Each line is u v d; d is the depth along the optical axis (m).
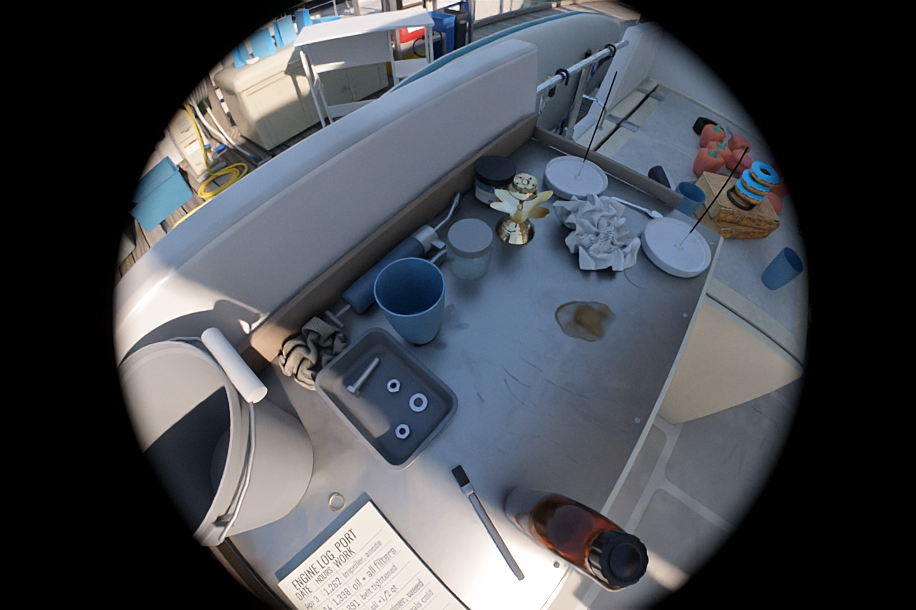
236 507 0.194
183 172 2.005
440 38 2.561
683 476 1.103
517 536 0.331
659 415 1.207
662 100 1.260
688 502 1.055
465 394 0.412
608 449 0.378
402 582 0.299
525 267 0.517
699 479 1.094
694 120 1.191
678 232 0.551
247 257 0.336
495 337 0.453
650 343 0.451
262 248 0.346
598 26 1.631
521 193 0.465
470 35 2.802
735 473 1.094
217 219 0.296
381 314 0.470
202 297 0.313
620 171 0.623
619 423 0.394
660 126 1.134
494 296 0.488
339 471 0.362
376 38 1.720
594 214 0.552
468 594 0.301
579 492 0.354
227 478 0.193
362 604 0.285
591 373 0.428
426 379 0.405
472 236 0.449
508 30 1.190
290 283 0.412
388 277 0.384
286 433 0.308
